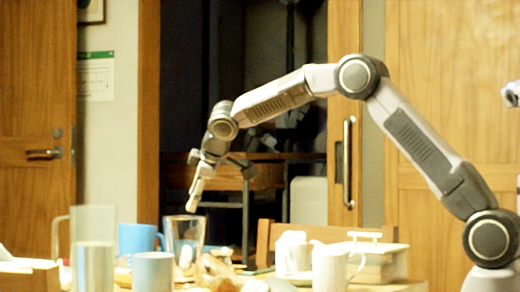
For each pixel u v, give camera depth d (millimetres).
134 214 4098
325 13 7834
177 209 5920
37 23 3971
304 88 1789
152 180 4135
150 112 4124
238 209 7868
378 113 1725
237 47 8159
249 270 2326
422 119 1717
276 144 6891
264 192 7444
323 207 4280
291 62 6734
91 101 4228
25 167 3993
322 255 2021
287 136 6742
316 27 7875
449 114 3408
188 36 6015
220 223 6962
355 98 1737
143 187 4085
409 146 1699
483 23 3348
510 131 3295
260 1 8152
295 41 7974
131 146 4110
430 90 3445
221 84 7961
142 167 4079
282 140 6709
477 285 1622
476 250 1630
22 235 3996
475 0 3364
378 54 3560
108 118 4177
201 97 6130
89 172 4228
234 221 7887
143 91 4085
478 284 1621
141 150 4074
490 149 3330
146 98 4102
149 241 2327
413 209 3473
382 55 3552
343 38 3620
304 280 2088
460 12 3391
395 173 3506
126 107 4127
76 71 4272
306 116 7900
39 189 3955
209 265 1886
